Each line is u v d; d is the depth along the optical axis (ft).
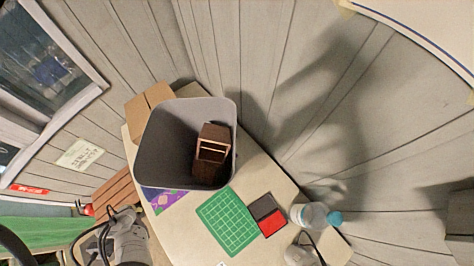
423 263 0.424
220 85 1.808
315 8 0.388
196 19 1.130
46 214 2.128
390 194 0.573
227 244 1.317
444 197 0.281
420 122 0.307
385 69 0.335
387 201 0.610
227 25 0.882
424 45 0.178
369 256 1.036
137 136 1.443
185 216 1.455
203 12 0.962
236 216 1.462
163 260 2.909
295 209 1.272
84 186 2.203
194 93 2.394
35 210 1.812
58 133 1.227
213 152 1.196
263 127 1.553
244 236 1.359
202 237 1.353
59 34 0.596
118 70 1.469
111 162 2.513
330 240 1.298
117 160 2.625
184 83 2.572
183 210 1.486
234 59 1.152
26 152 0.838
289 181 1.654
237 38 0.899
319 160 1.058
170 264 2.875
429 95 0.240
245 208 1.504
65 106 1.204
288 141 1.309
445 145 0.242
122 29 1.104
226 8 0.747
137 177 0.712
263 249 1.298
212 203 1.526
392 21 0.214
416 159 0.372
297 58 0.655
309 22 0.456
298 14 0.463
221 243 1.321
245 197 1.572
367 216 0.824
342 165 0.850
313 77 0.656
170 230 1.368
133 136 1.445
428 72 0.211
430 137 0.284
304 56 0.611
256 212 1.473
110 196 2.398
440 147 0.262
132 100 1.764
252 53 0.915
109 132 2.038
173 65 2.081
